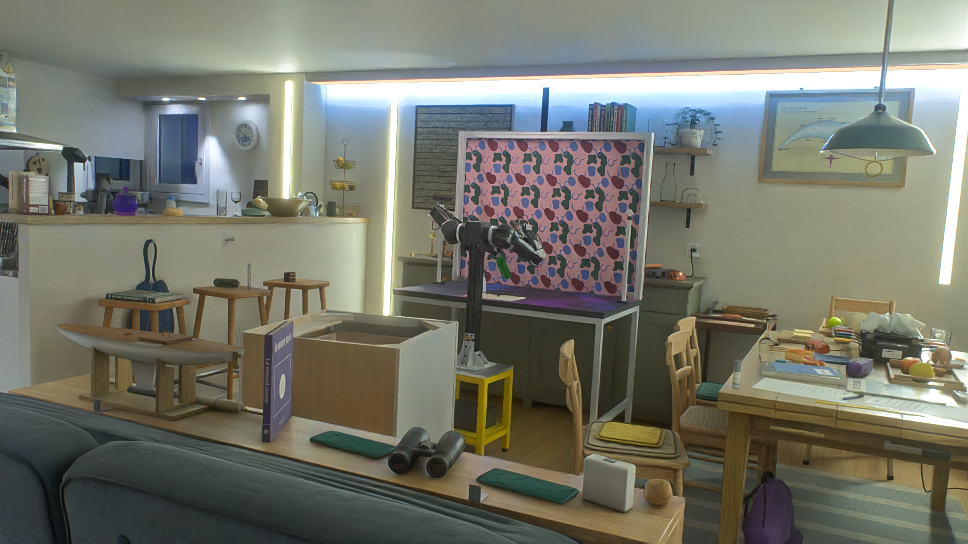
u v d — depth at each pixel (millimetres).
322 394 2427
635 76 4891
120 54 5467
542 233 4788
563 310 3935
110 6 4001
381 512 1121
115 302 3617
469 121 5536
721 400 2549
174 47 5080
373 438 1702
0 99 5528
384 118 5883
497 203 4917
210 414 1821
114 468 1287
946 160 4301
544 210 4769
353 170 6041
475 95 5535
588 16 3687
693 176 4907
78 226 3766
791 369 2856
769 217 4726
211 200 6713
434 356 2683
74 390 1970
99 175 5853
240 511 1157
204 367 4600
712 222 4876
